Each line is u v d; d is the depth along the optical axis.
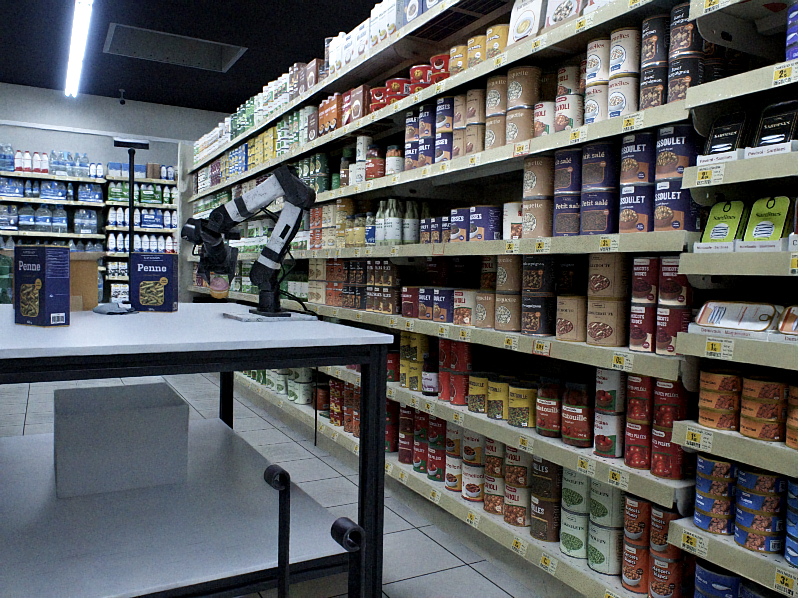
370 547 1.491
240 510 1.668
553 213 1.730
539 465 1.774
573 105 1.684
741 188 1.392
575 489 1.662
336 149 3.394
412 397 2.311
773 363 1.143
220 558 1.390
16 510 1.635
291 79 3.562
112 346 1.194
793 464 1.114
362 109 2.757
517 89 1.866
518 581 1.808
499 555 1.882
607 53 1.580
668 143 1.404
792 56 1.143
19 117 7.552
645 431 1.474
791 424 1.143
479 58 2.038
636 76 1.519
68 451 1.727
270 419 3.684
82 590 1.241
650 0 1.397
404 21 2.429
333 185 3.156
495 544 1.899
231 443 2.302
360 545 0.849
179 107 8.399
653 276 1.459
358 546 0.843
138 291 2.039
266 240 4.013
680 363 1.341
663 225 1.417
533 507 1.796
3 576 1.289
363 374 1.495
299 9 5.169
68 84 7.059
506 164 2.143
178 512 1.645
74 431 1.732
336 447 2.938
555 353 1.659
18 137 7.556
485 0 2.124
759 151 1.184
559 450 1.650
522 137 1.866
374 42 2.656
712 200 1.348
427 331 2.216
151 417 1.826
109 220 7.609
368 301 2.708
